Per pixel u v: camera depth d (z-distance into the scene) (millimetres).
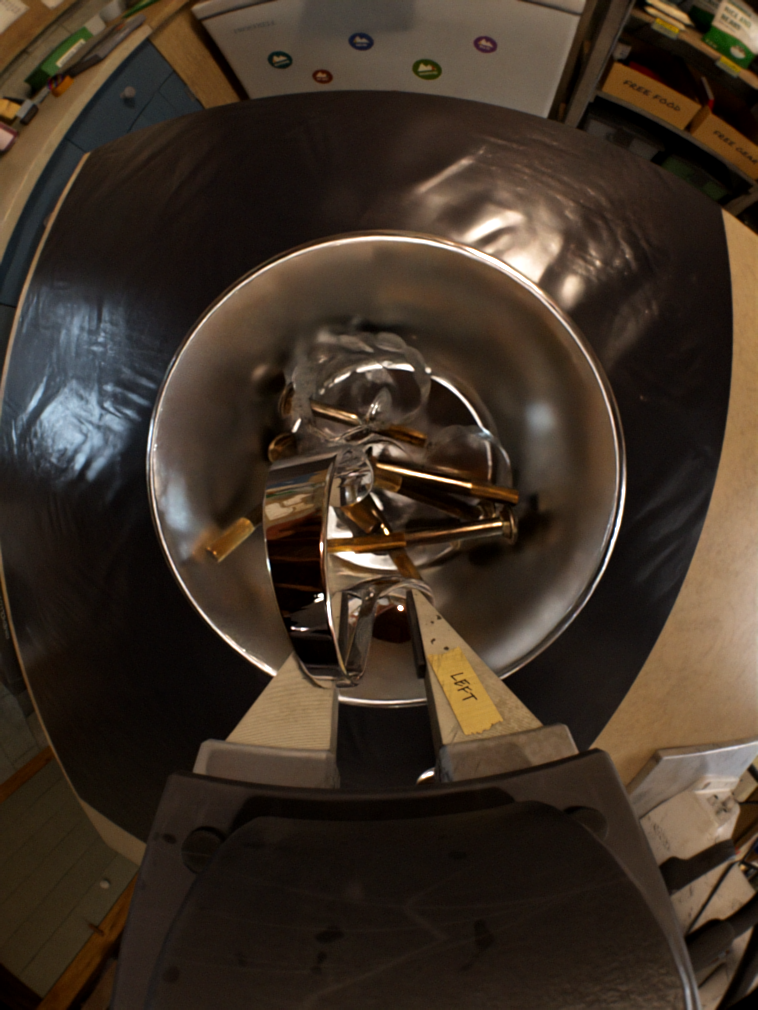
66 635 344
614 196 189
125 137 240
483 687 72
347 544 228
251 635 186
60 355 288
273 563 53
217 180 237
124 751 367
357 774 298
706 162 443
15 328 300
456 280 152
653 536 227
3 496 337
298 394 206
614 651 244
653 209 183
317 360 209
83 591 322
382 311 191
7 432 320
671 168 543
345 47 409
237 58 422
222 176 236
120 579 307
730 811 164
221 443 210
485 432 205
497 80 447
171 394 166
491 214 213
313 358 204
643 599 235
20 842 414
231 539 192
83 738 391
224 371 186
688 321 197
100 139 351
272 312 174
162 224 251
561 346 141
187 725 325
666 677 239
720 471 210
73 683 361
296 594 51
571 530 164
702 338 197
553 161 193
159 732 338
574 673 251
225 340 172
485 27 274
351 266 156
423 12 263
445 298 167
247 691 300
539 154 194
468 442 241
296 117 217
